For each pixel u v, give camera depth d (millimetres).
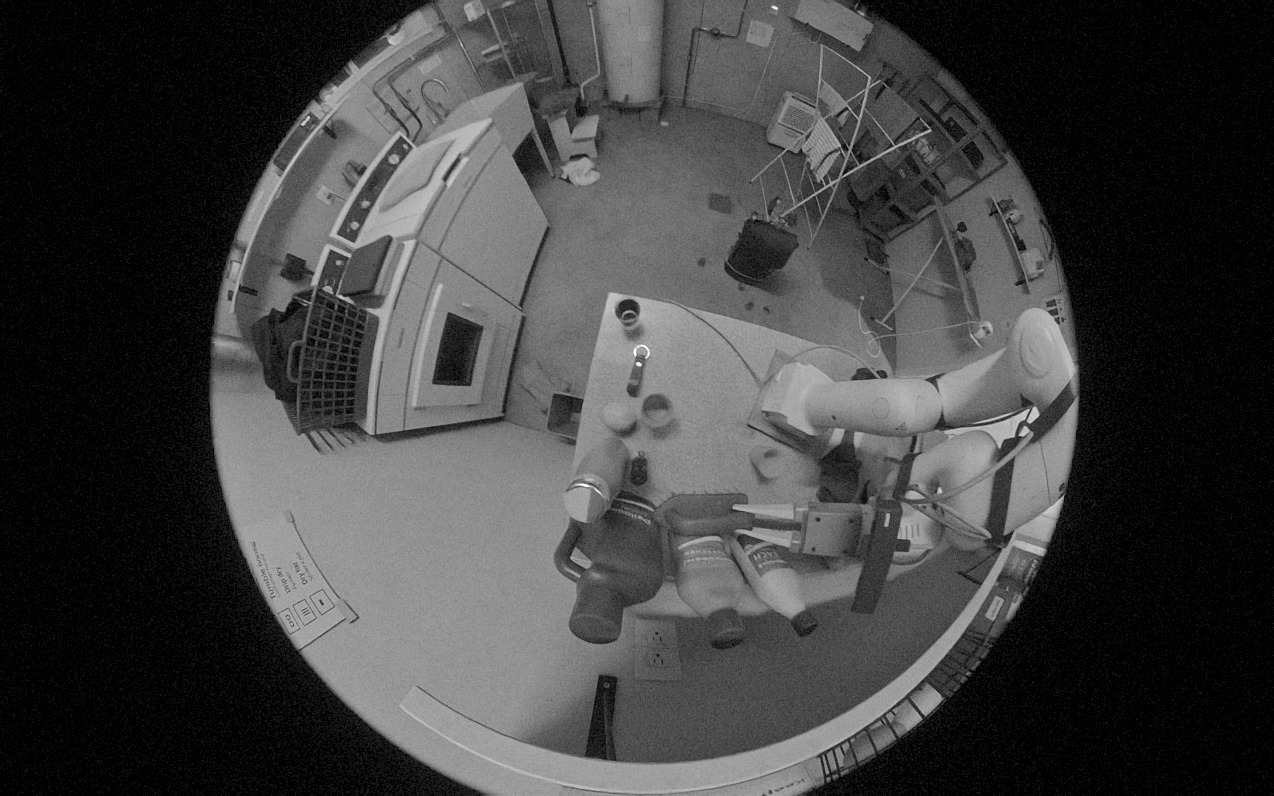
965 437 91
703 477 443
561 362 1359
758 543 370
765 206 1281
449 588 210
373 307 450
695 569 285
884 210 1050
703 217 1399
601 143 1442
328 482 206
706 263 1383
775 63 667
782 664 165
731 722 84
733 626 177
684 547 351
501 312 1082
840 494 403
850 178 1340
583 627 155
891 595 227
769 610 292
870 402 212
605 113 1388
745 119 1459
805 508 228
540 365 1359
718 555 319
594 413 450
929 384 172
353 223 384
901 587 235
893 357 1355
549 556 382
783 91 949
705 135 1446
